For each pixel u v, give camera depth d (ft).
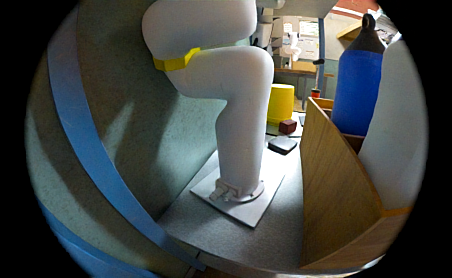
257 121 0.693
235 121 0.678
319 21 1.755
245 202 0.921
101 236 0.405
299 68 4.738
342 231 0.290
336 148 0.539
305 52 9.410
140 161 0.712
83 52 0.305
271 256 0.558
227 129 0.719
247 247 0.633
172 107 0.925
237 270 1.260
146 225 0.577
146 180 0.759
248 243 0.657
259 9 1.122
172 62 0.579
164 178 0.920
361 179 0.294
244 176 0.854
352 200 0.309
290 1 1.348
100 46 0.367
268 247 0.616
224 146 0.789
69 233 0.199
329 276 0.989
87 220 0.359
